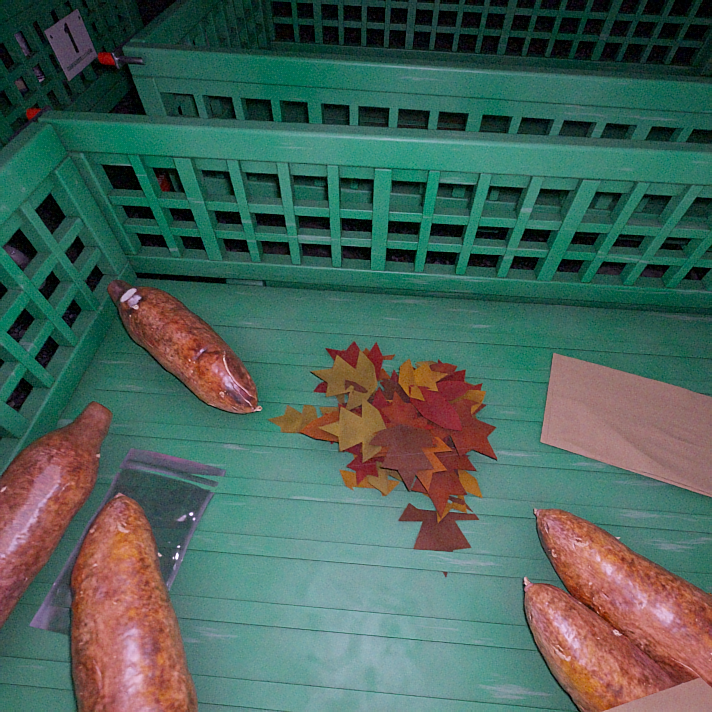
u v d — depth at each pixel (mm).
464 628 336
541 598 302
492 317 531
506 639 332
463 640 331
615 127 824
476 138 395
